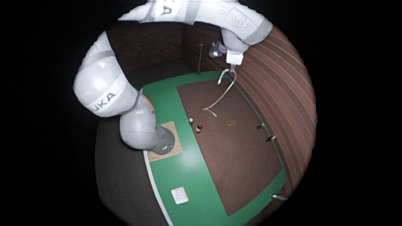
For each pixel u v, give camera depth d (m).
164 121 0.743
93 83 0.079
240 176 0.530
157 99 0.862
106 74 0.097
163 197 0.441
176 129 0.713
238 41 0.156
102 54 0.075
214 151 0.635
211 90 0.955
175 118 0.762
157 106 0.818
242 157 0.608
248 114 0.822
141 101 0.261
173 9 0.058
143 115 0.281
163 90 0.929
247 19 0.063
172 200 0.436
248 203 0.401
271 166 0.545
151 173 0.527
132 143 0.256
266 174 0.513
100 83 0.091
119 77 0.131
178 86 0.965
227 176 0.537
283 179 0.453
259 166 0.558
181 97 0.881
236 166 0.573
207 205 0.424
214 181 0.520
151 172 0.531
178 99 0.868
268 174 0.510
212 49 0.265
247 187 0.477
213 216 0.371
